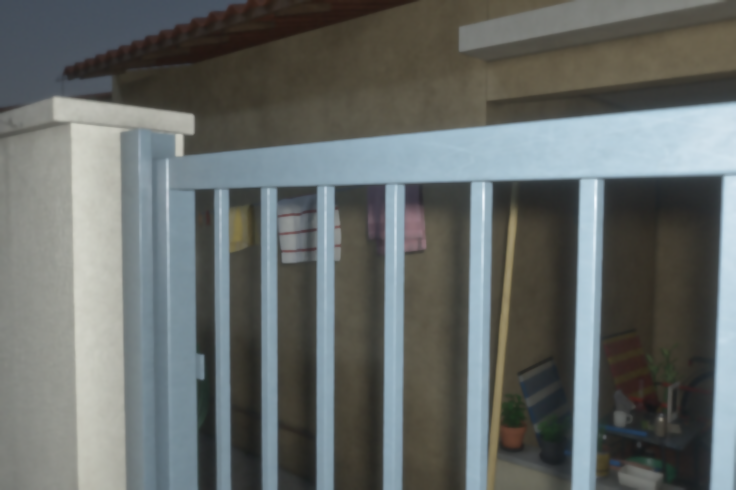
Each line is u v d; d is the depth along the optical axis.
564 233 3.888
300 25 4.865
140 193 0.762
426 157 0.490
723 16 2.372
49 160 0.796
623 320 4.700
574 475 0.428
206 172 0.699
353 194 3.815
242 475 4.266
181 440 0.785
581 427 0.424
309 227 2.456
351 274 3.850
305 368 4.173
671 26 2.512
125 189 0.785
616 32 2.607
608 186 4.379
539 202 3.626
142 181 0.763
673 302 5.083
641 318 4.994
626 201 4.646
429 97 3.399
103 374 0.789
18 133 0.865
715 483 0.368
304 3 3.803
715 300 4.871
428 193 3.427
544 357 3.755
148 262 0.773
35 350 0.854
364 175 0.536
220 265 0.709
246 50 4.492
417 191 2.105
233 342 4.726
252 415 4.543
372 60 3.671
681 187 5.012
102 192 0.778
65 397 0.788
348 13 4.658
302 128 4.110
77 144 0.753
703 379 4.648
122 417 0.810
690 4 2.270
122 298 0.801
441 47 3.334
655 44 2.596
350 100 3.804
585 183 0.416
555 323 3.846
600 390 4.425
